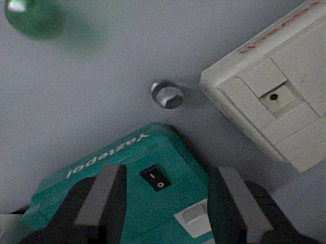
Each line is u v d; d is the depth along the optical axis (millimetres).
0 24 311
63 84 335
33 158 361
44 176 370
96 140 361
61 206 78
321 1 278
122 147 307
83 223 64
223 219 79
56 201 282
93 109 348
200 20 327
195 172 289
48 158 363
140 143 299
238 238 65
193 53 337
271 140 281
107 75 336
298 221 429
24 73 328
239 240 65
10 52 320
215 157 384
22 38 316
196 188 290
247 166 393
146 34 326
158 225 301
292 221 428
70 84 336
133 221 296
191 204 295
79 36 320
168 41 330
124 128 359
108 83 339
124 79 340
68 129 353
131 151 298
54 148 360
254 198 83
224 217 78
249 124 298
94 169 302
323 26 250
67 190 292
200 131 370
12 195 375
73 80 335
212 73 295
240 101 265
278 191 410
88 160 327
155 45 331
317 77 264
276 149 291
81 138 358
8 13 308
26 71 327
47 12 311
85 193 85
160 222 299
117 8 315
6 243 310
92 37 322
